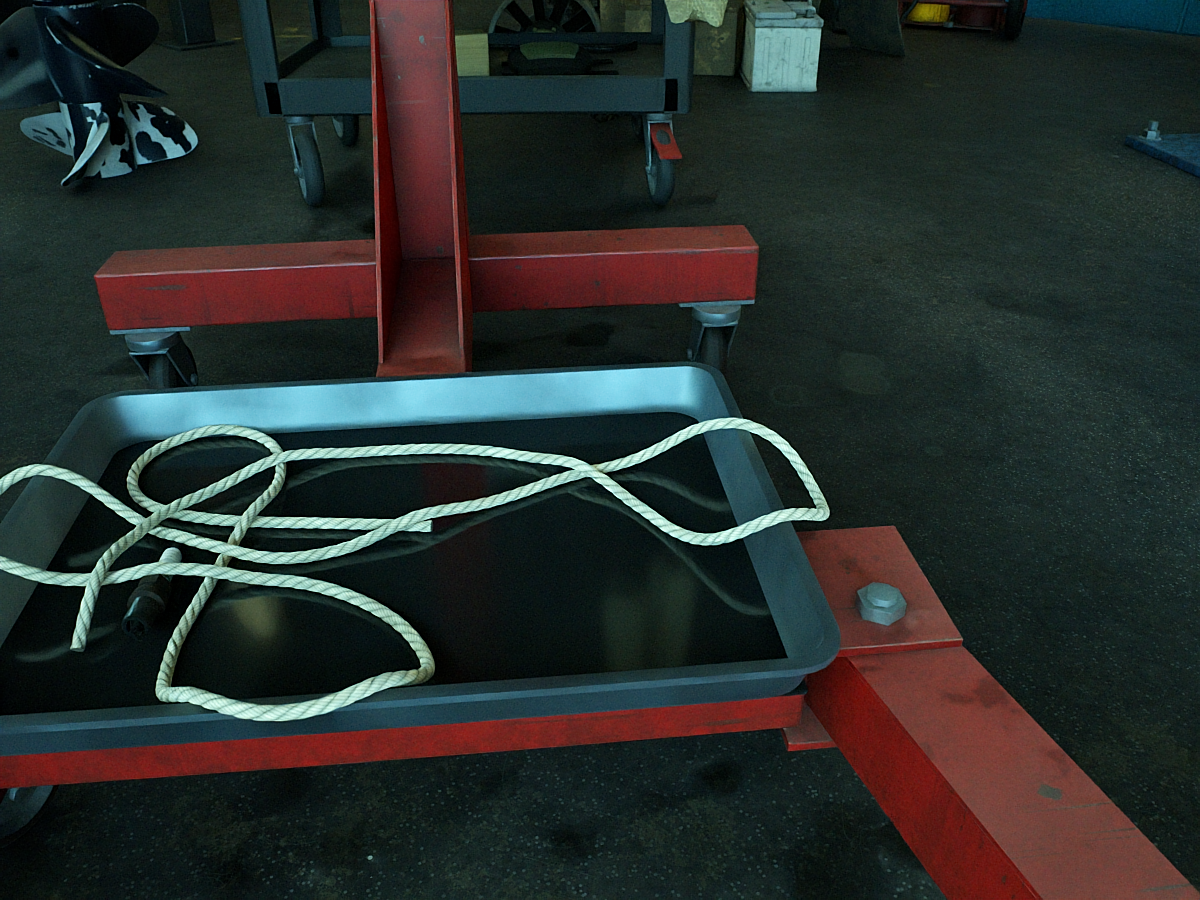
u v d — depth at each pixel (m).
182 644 0.502
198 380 1.157
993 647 0.765
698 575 0.548
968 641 0.771
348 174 1.887
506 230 1.603
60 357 1.213
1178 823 0.624
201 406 0.676
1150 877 0.390
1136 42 3.188
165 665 0.478
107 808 0.639
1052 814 0.416
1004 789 0.428
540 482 0.617
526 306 1.021
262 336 1.261
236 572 0.536
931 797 0.446
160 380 1.016
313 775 0.662
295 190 1.801
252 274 0.973
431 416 0.694
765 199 1.738
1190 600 0.810
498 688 0.434
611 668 0.486
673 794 0.648
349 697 0.420
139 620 0.491
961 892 0.436
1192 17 3.282
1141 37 3.276
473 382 0.690
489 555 0.564
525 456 0.644
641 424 0.691
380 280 0.802
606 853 0.610
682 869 0.600
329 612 0.523
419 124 0.916
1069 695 0.720
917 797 0.458
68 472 0.582
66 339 1.258
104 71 1.804
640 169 1.902
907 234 1.580
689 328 1.274
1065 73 2.727
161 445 0.659
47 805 0.624
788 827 0.625
